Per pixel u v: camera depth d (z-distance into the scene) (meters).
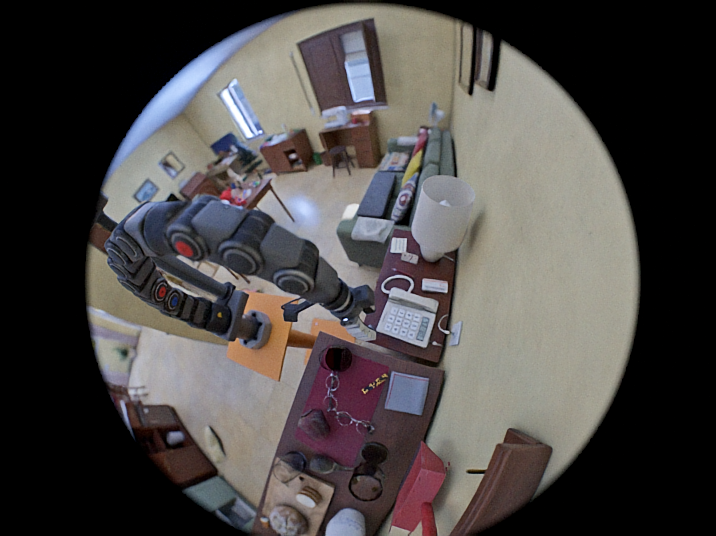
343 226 1.180
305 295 0.183
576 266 0.107
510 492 0.053
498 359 0.232
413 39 0.808
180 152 2.328
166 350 1.782
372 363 0.525
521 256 0.232
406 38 0.816
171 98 0.932
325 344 0.585
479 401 0.237
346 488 0.335
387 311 0.681
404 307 0.664
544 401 0.102
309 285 0.159
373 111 1.889
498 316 0.278
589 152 0.063
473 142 0.594
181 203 0.101
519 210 0.245
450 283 0.701
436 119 1.540
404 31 0.735
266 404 1.251
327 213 2.180
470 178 0.657
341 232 1.180
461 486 0.140
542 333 0.146
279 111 2.087
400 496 0.193
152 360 1.763
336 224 2.045
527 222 0.217
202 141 2.733
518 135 0.214
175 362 1.640
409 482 0.199
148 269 0.162
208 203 0.110
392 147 1.824
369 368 0.520
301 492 0.305
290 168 2.875
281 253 0.137
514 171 0.255
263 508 0.284
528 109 0.152
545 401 0.101
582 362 0.075
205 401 1.320
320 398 0.499
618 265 0.052
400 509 0.148
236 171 3.826
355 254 1.386
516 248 0.251
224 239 0.108
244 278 1.841
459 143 0.990
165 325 0.680
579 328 0.090
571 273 0.114
